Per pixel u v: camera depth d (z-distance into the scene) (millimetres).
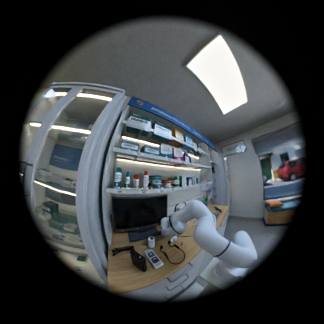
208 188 1294
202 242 104
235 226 708
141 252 187
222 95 620
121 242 227
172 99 909
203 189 1167
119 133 498
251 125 925
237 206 1117
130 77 519
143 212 416
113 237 246
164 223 296
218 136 1756
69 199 227
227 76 327
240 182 1254
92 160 200
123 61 291
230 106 741
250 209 760
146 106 568
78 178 139
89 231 102
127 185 415
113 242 204
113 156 453
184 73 489
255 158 957
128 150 415
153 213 450
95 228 126
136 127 544
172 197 767
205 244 95
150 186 574
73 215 200
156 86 697
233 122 1092
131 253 127
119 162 563
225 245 63
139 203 423
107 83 500
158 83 653
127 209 368
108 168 347
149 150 531
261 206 524
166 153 652
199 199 978
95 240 99
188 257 148
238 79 280
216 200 1250
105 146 349
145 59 324
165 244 267
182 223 239
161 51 242
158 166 772
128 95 787
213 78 436
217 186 1331
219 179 1329
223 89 525
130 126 518
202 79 499
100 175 316
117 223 298
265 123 604
